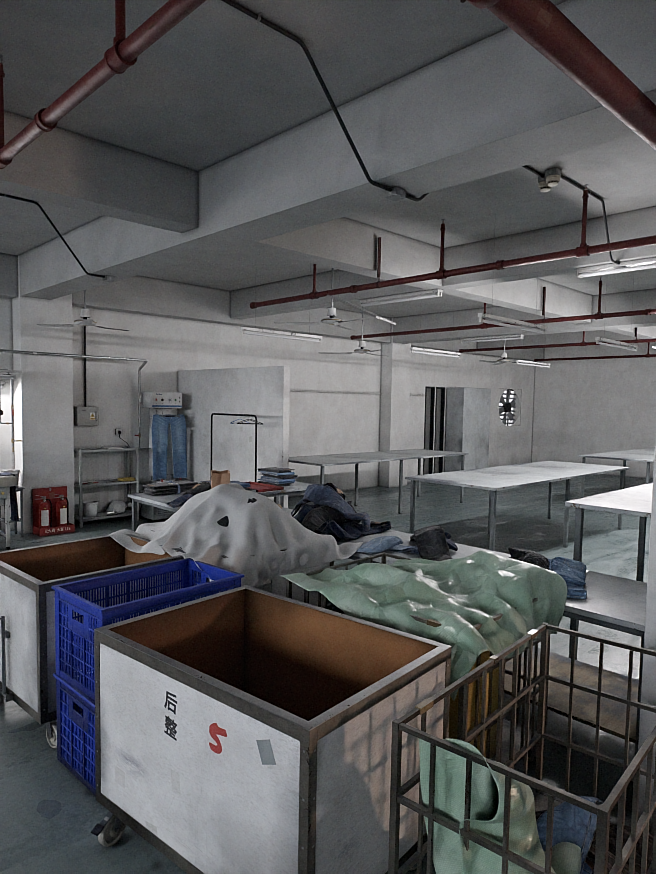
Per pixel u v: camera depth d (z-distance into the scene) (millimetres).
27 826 2530
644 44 2464
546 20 1856
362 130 3549
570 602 3135
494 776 1552
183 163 4609
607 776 2943
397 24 2874
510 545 7773
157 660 2151
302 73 3317
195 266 8150
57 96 3618
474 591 2933
